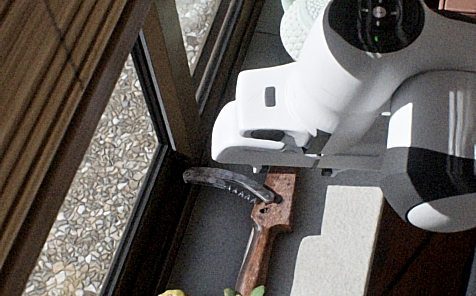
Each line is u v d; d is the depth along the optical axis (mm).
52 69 379
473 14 1093
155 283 932
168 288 941
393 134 593
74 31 395
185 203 989
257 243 935
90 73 426
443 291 1227
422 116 571
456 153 545
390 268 1255
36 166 386
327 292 923
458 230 584
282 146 721
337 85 580
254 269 915
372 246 952
